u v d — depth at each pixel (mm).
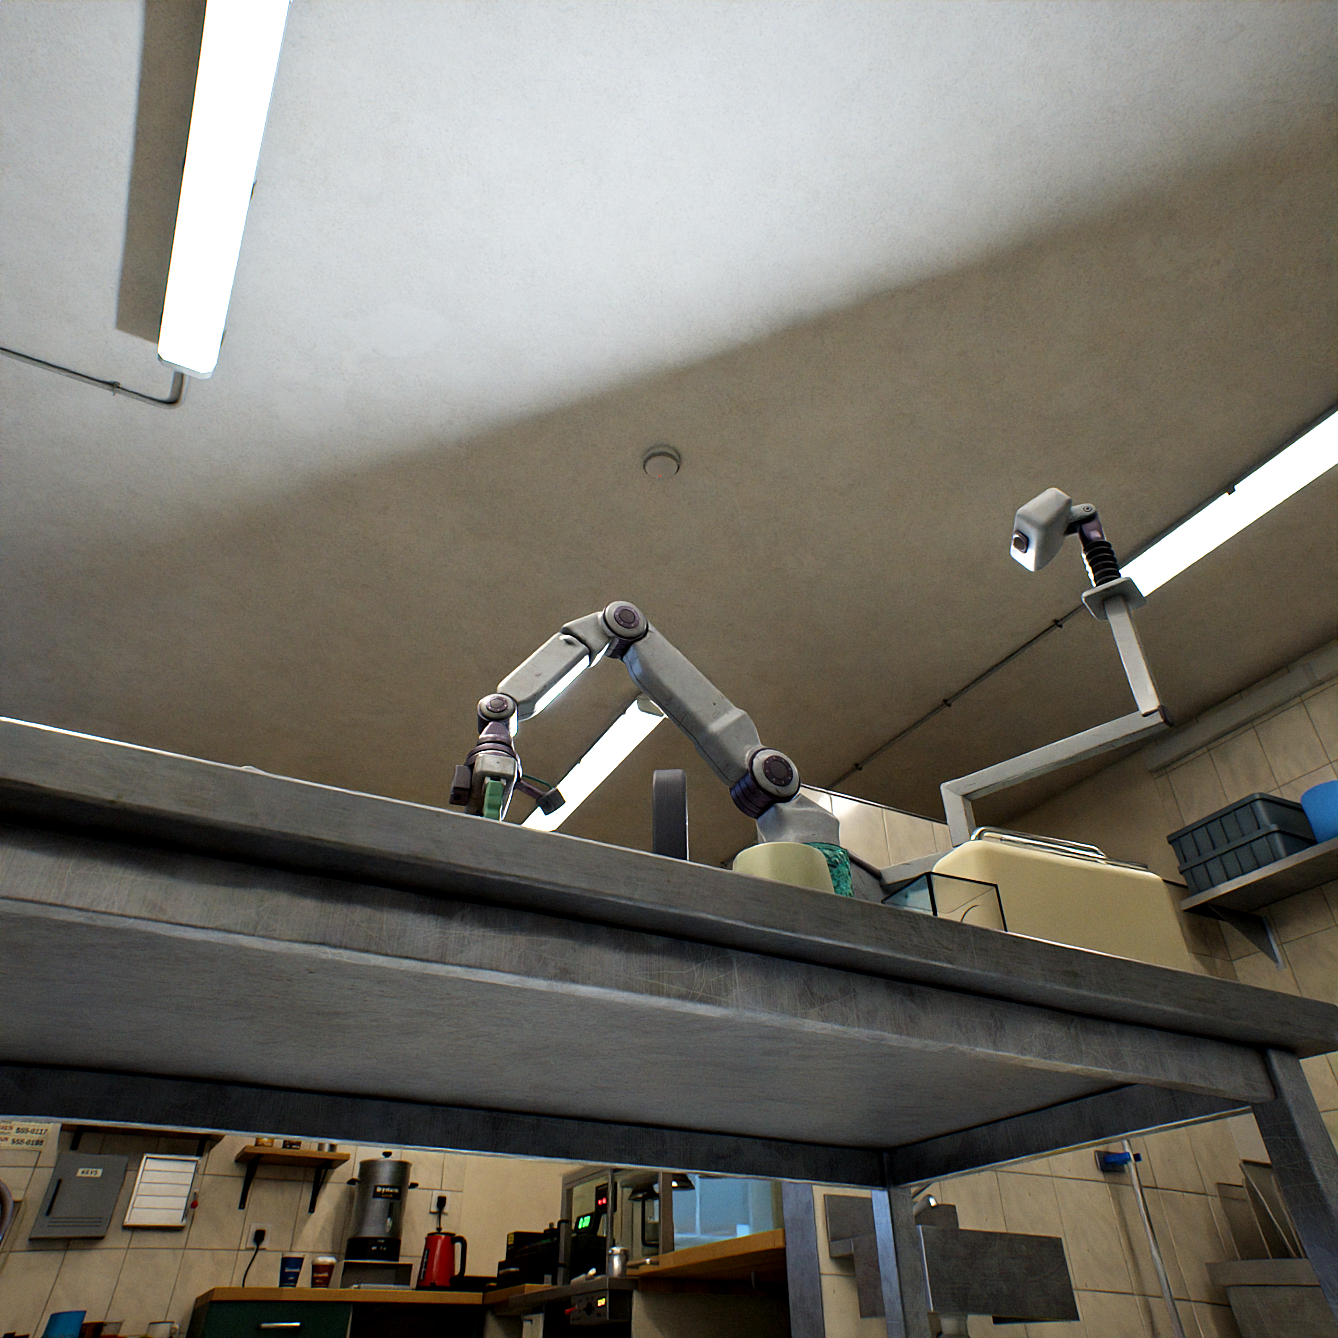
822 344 2613
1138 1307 2708
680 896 708
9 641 3641
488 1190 4647
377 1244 4122
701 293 2491
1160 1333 2698
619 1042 962
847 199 2300
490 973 665
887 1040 793
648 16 1995
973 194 2292
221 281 2371
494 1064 1023
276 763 4355
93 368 2675
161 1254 3995
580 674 3823
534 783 4518
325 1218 4299
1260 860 3370
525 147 2202
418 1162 4575
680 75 2084
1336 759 3526
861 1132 1293
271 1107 1084
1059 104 2135
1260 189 2289
